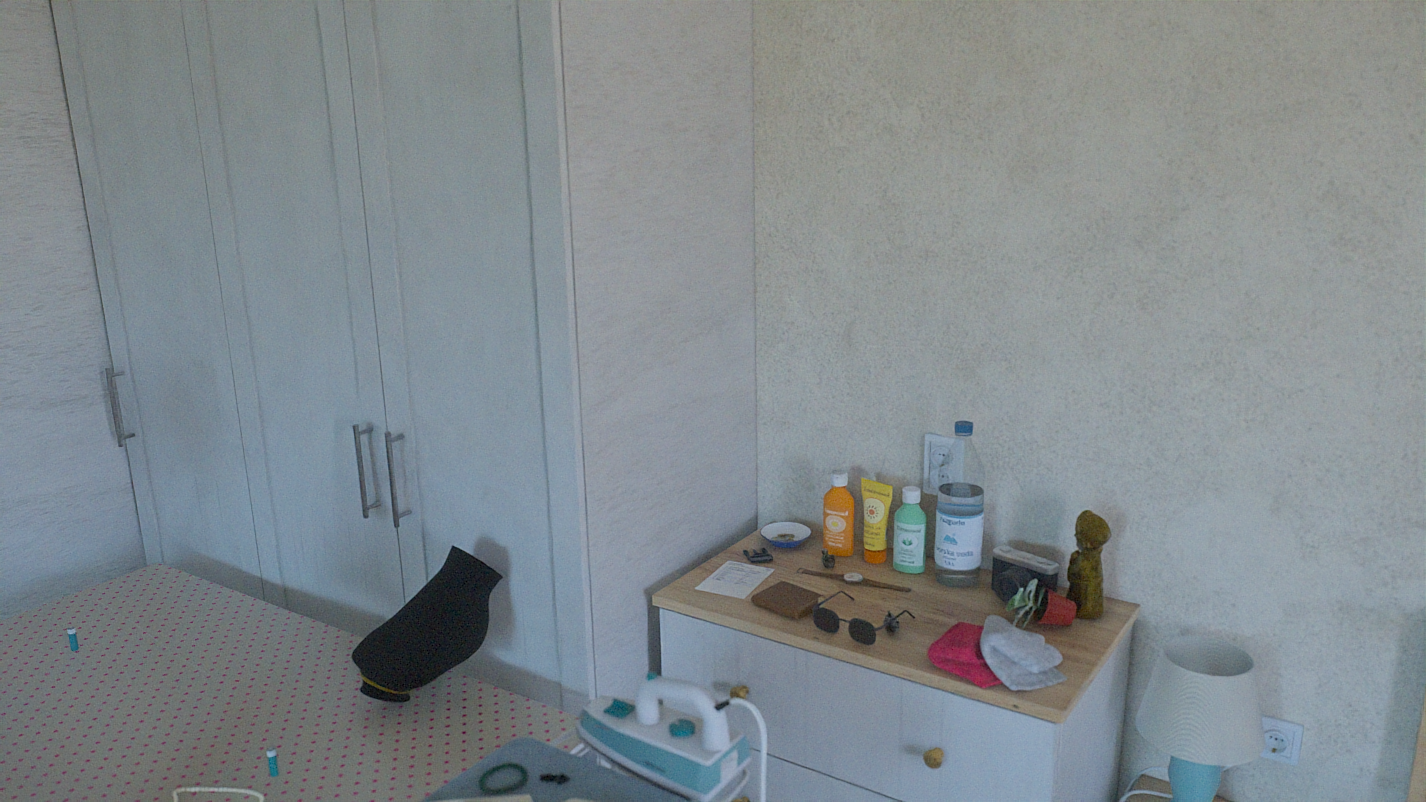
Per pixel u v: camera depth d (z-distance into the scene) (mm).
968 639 1961
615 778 1607
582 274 1989
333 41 2135
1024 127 2064
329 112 2190
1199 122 1902
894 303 2292
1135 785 2202
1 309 2660
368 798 1845
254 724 2062
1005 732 1876
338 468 2462
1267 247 1891
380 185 2160
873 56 2190
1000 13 2038
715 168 2275
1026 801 1886
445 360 2190
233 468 2674
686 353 2284
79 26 2598
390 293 2219
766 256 2432
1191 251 1958
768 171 2379
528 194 1971
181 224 2565
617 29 1972
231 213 2445
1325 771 2046
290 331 2438
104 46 2562
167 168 2542
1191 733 1927
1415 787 1925
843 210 2305
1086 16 1959
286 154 2303
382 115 2118
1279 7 1798
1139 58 1929
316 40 2172
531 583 2209
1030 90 2042
